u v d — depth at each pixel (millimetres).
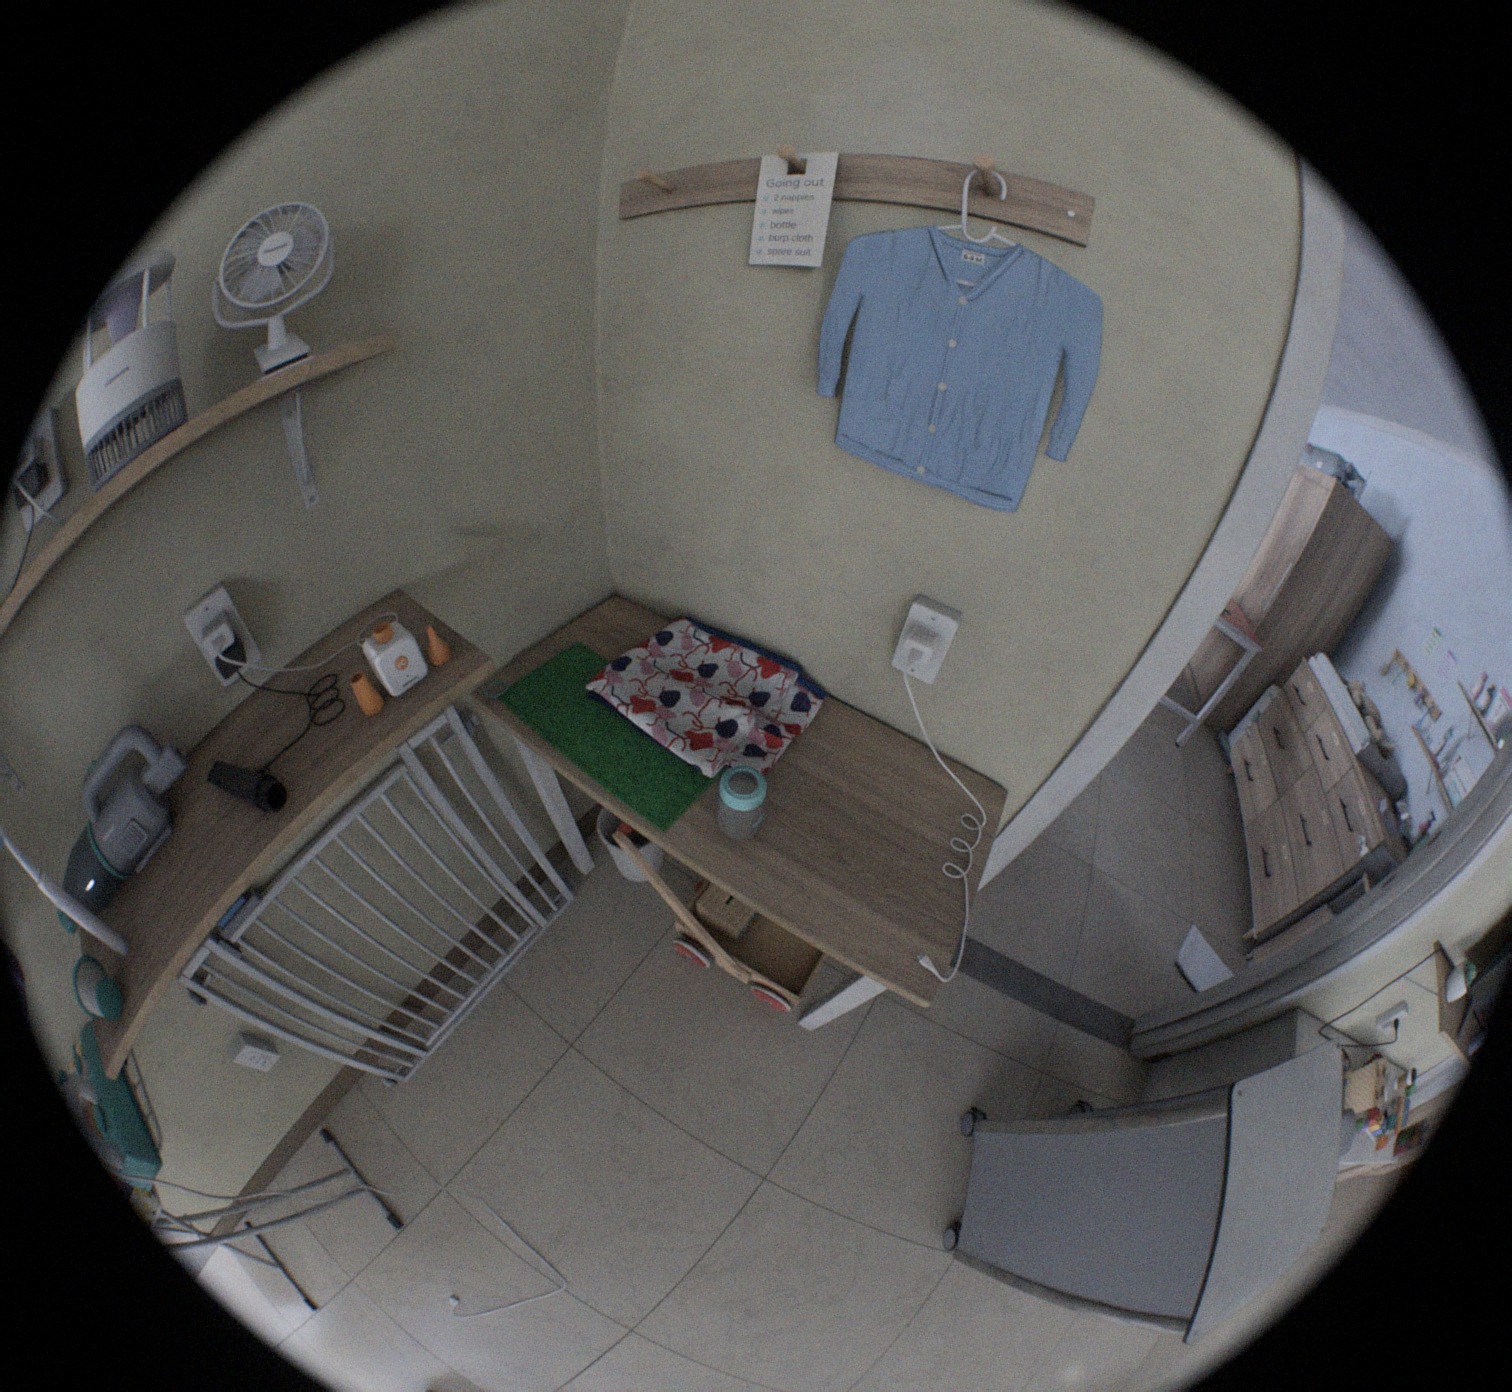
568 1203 698
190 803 278
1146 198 141
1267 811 1358
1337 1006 403
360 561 491
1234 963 1153
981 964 1228
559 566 849
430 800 803
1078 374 313
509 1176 713
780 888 598
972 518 527
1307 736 1195
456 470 556
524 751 888
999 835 810
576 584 914
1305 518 1214
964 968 1221
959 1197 757
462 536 629
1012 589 553
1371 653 1008
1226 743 2010
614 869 1353
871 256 335
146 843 205
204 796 290
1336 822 863
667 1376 343
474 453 566
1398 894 274
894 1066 1028
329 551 439
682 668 830
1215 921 1295
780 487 651
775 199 322
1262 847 1275
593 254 487
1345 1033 382
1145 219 164
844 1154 862
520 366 537
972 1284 551
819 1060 1036
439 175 207
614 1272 580
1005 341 335
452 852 912
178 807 268
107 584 139
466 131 168
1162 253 183
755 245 377
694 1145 859
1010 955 1251
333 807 594
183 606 263
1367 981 323
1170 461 336
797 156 267
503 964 1070
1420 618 584
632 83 215
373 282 267
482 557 684
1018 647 596
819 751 761
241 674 360
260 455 282
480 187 266
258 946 473
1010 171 206
